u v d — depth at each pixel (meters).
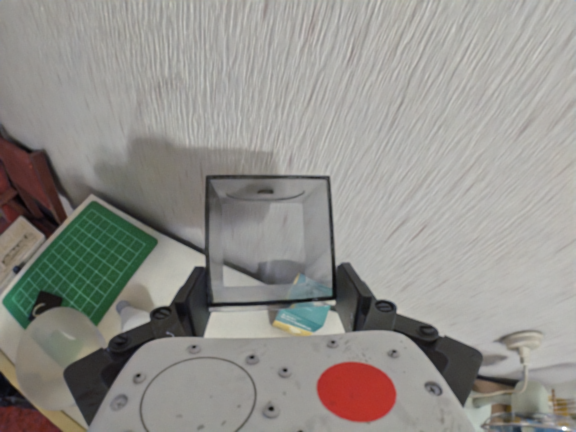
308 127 0.216
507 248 0.221
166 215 0.443
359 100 0.181
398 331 0.092
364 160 0.220
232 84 0.207
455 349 0.079
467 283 0.287
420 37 0.129
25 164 0.449
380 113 0.182
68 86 0.272
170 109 0.251
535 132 0.134
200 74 0.207
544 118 0.124
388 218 0.260
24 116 0.392
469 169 0.183
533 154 0.146
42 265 0.350
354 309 0.110
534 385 0.313
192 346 0.067
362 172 0.231
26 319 0.286
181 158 0.307
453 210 0.219
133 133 0.303
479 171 0.180
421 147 0.189
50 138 0.414
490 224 0.211
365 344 0.070
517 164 0.158
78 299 0.340
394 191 0.232
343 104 0.188
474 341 0.404
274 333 0.397
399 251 0.292
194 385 0.052
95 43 0.205
